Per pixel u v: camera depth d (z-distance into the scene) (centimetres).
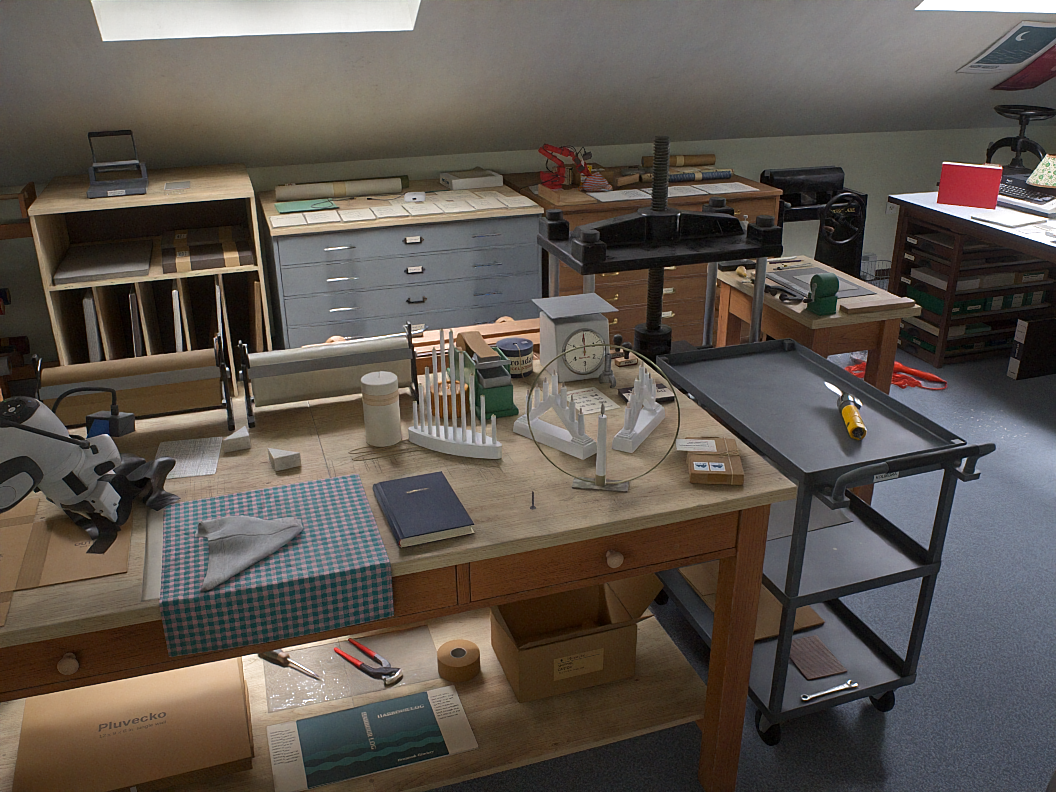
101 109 388.5
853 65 483.0
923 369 480.1
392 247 418.3
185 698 216.3
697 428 214.1
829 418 232.6
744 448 204.5
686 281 474.6
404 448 205.1
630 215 288.7
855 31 445.6
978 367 482.3
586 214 442.7
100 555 165.9
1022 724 244.7
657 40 421.6
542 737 214.6
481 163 511.2
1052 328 460.2
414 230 418.6
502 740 213.8
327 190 455.2
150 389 206.8
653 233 286.5
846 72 490.1
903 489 364.2
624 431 203.6
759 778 229.9
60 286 380.1
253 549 167.0
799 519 205.9
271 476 194.0
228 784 201.2
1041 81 544.9
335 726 217.2
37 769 195.0
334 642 246.7
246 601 156.8
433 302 434.8
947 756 235.0
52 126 393.6
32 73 351.9
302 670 236.3
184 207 457.4
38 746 201.2
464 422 199.5
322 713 222.0
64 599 154.0
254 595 157.0
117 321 450.3
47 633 148.1
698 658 272.8
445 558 167.5
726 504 184.2
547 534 172.9
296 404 227.9
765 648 255.9
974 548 324.6
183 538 171.6
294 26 363.0
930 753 236.2
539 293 450.4
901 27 449.3
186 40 352.2
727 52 444.9
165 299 471.4
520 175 510.2
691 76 463.6
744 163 563.6
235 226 452.1
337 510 180.9
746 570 197.9
